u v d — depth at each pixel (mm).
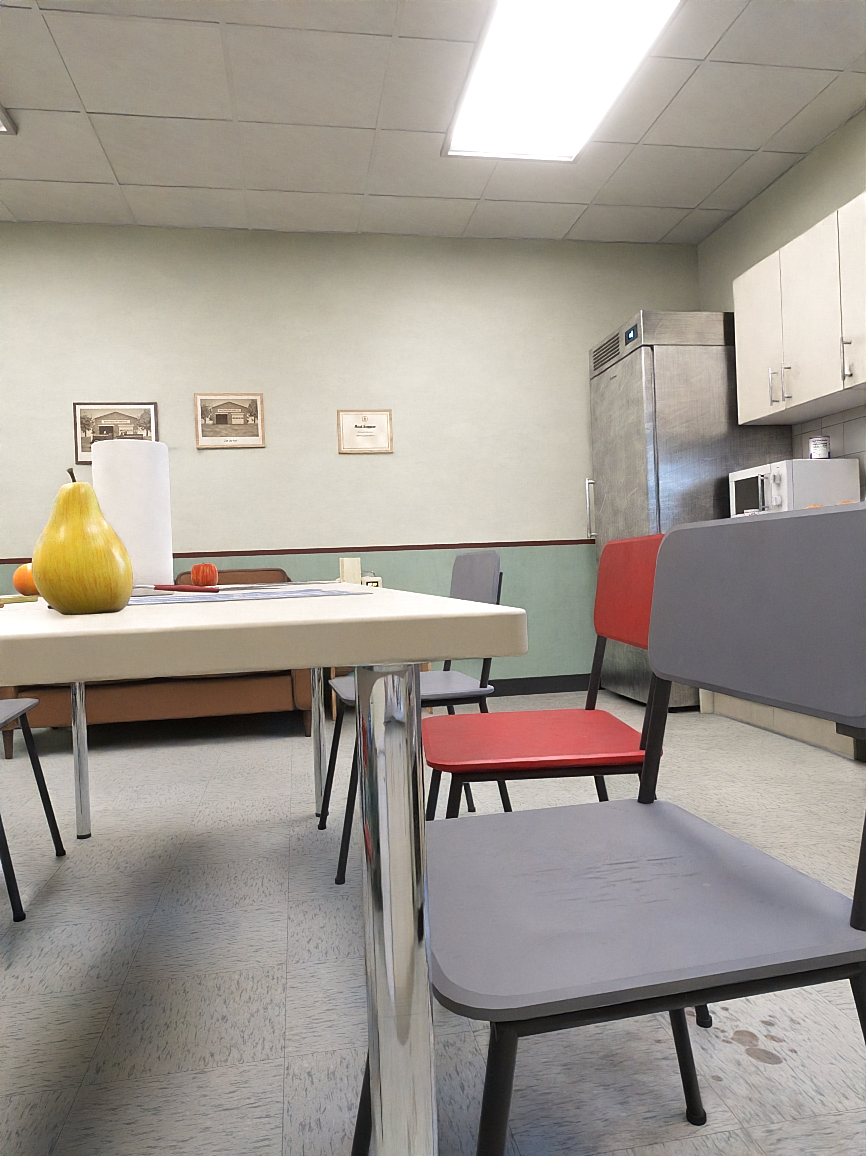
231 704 3628
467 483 4662
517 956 639
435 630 414
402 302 4598
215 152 3634
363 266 4559
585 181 4046
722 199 4309
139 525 1151
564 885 777
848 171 3584
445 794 2694
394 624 411
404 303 4600
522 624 423
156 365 4363
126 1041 1320
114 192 3971
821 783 2651
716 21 2880
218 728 4034
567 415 4768
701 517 3966
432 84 3188
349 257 4546
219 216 4279
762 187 4188
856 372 3110
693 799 2530
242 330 4442
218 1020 1372
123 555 597
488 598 2091
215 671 396
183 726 4127
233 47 2919
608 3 2746
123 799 2788
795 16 2869
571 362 4773
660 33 2878
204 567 2247
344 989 1458
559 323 4760
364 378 4559
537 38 2914
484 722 1611
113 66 3000
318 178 3909
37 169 3721
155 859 2176
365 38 2889
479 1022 1335
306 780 2948
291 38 2883
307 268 4505
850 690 698
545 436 4744
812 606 758
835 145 3661
